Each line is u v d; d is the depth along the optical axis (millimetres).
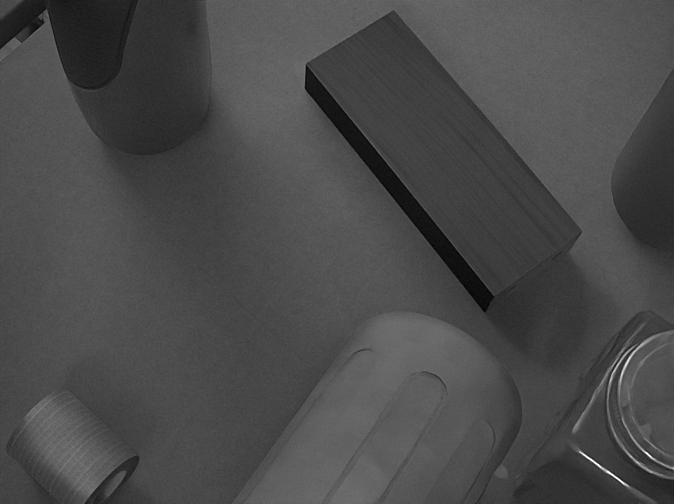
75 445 496
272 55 620
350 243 583
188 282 571
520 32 633
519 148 607
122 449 506
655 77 628
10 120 598
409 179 566
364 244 583
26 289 565
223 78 613
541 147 608
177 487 534
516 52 629
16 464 533
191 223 582
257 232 582
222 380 554
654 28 640
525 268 552
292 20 629
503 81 621
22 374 549
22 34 1186
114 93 515
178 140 579
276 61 619
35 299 563
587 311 576
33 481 531
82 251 574
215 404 549
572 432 408
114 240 577
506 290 556
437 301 574
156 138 564
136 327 561
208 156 596
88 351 555
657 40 637
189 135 585
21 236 575
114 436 512
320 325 566
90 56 486
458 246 555
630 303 579
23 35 1185
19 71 609
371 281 576
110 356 555
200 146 598
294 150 600
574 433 408
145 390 550
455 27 632
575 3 643
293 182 593
